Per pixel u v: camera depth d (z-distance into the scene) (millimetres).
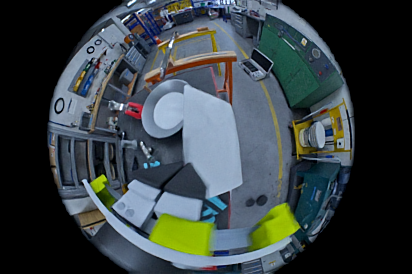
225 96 1187
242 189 971
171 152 212
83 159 571
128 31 841
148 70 1718
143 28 1095
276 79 1034
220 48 1358
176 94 217
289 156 867
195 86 223
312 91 355
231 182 167
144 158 228
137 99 273
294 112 910
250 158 1012
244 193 955
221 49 1348
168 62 485
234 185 171
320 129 373
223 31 1487
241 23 850
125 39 852
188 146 112
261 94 1076
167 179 55
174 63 530
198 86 222
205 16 2196
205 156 135
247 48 1233
